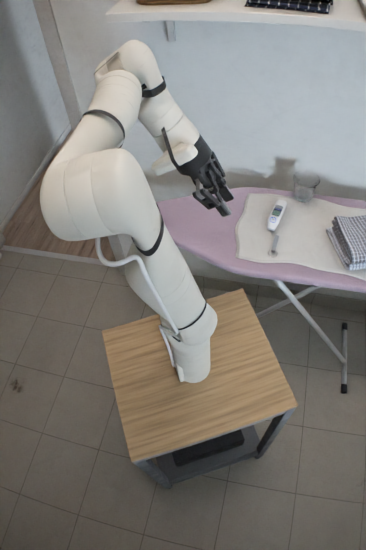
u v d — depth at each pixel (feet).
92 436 5.620
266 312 5.557
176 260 1.733
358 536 4.439
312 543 4.472
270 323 6.517
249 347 3.371
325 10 2.381
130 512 4.933
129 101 1.635
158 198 5.487
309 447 5.249
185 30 3.459
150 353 3.419
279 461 5.180
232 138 4.370
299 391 5.766
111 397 5.974
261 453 4.843
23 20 7.676
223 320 3.555
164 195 5.408
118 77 1.693
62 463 5.398
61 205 1.234
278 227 4.001
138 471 5.268
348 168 4.285
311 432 5.375
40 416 5.857
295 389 5.792
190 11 2.563
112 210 1.220
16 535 4.786
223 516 4.811
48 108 9.409
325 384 5.787
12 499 5.099
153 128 2.111
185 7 2.628
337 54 3.279
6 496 5.127
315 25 2.423
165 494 5.050
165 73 3.890
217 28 3.374
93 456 5.437
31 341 6.690
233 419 3.007
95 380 6.166
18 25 7.559
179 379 3.211
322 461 5.109
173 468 4.821
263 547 4.518
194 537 4.677
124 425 3.050
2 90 7.576
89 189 1.203
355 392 5.654
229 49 3.519
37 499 5.092
